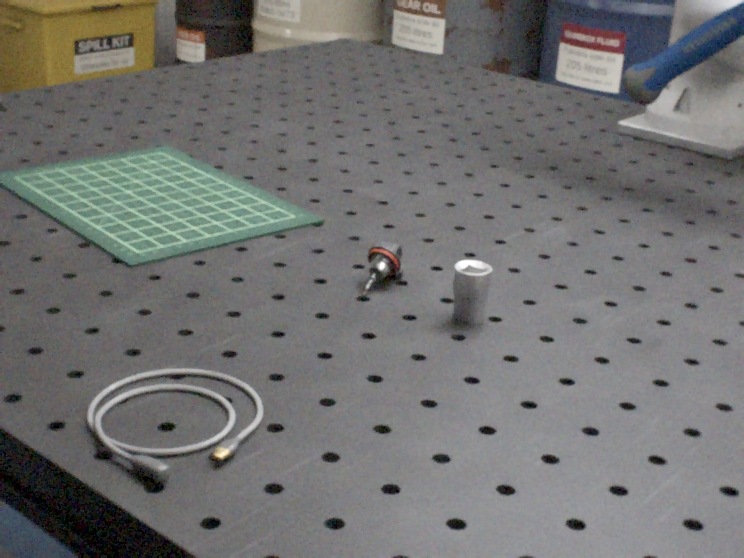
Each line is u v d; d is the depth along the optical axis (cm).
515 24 378.8
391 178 127.5
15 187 116.6
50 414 75.5
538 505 68.7
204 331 88.5
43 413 75.5
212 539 63.8
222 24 460.0
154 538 64.6
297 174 126.9
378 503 68.0
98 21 459.6
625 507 69.0
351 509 67.2
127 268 99.3
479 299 91.4
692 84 144.9
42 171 121.9
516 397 81.3
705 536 66.7
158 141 135.9
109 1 460.5
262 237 108.1
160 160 127.9
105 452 71.8
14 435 72.8
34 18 445.4
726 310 98.0
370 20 423.6
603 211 120.9
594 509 68.6
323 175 127.1
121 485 68.2
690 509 69.2
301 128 144.9
